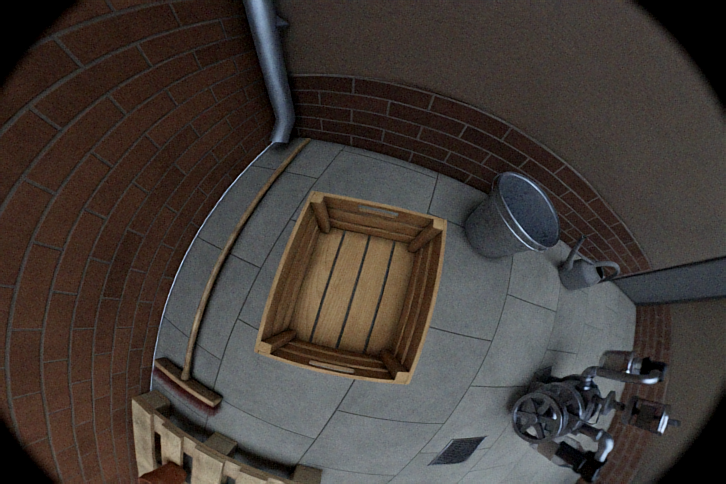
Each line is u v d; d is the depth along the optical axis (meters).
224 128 0.446
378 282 0.550
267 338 0.340
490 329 0.518
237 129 0.503
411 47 0.230
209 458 0.179
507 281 0.574
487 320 0.529
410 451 0.345
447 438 0.362
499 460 0.261
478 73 0.239
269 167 0.689
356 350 0.486
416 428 0.392
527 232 0.515
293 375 0.459
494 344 0.500
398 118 0.514
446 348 0.500
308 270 0.553
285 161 0.666
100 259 0.205
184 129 0.309
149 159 0.261
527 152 0.396
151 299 0.414
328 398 0.437
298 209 0.628
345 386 0.455
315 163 0.697
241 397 0.409
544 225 0.437
